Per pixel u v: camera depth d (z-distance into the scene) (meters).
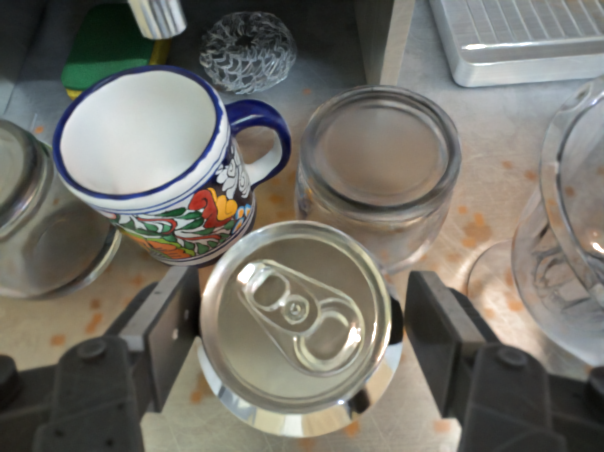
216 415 0.205
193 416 0.206
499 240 0.240
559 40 0.264
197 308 0.115
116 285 0.241
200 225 0.195
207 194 0.181
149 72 0.194
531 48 0.306
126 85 0.197
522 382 0.066
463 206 0.251
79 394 0.062
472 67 0.269
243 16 0.314
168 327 0.090
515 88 0.293
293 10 0.347
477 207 0.250
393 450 0.194
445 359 0.084
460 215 0.249
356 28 0.332
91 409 0.054
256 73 0.290
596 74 0.284
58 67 0.332
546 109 0.282
